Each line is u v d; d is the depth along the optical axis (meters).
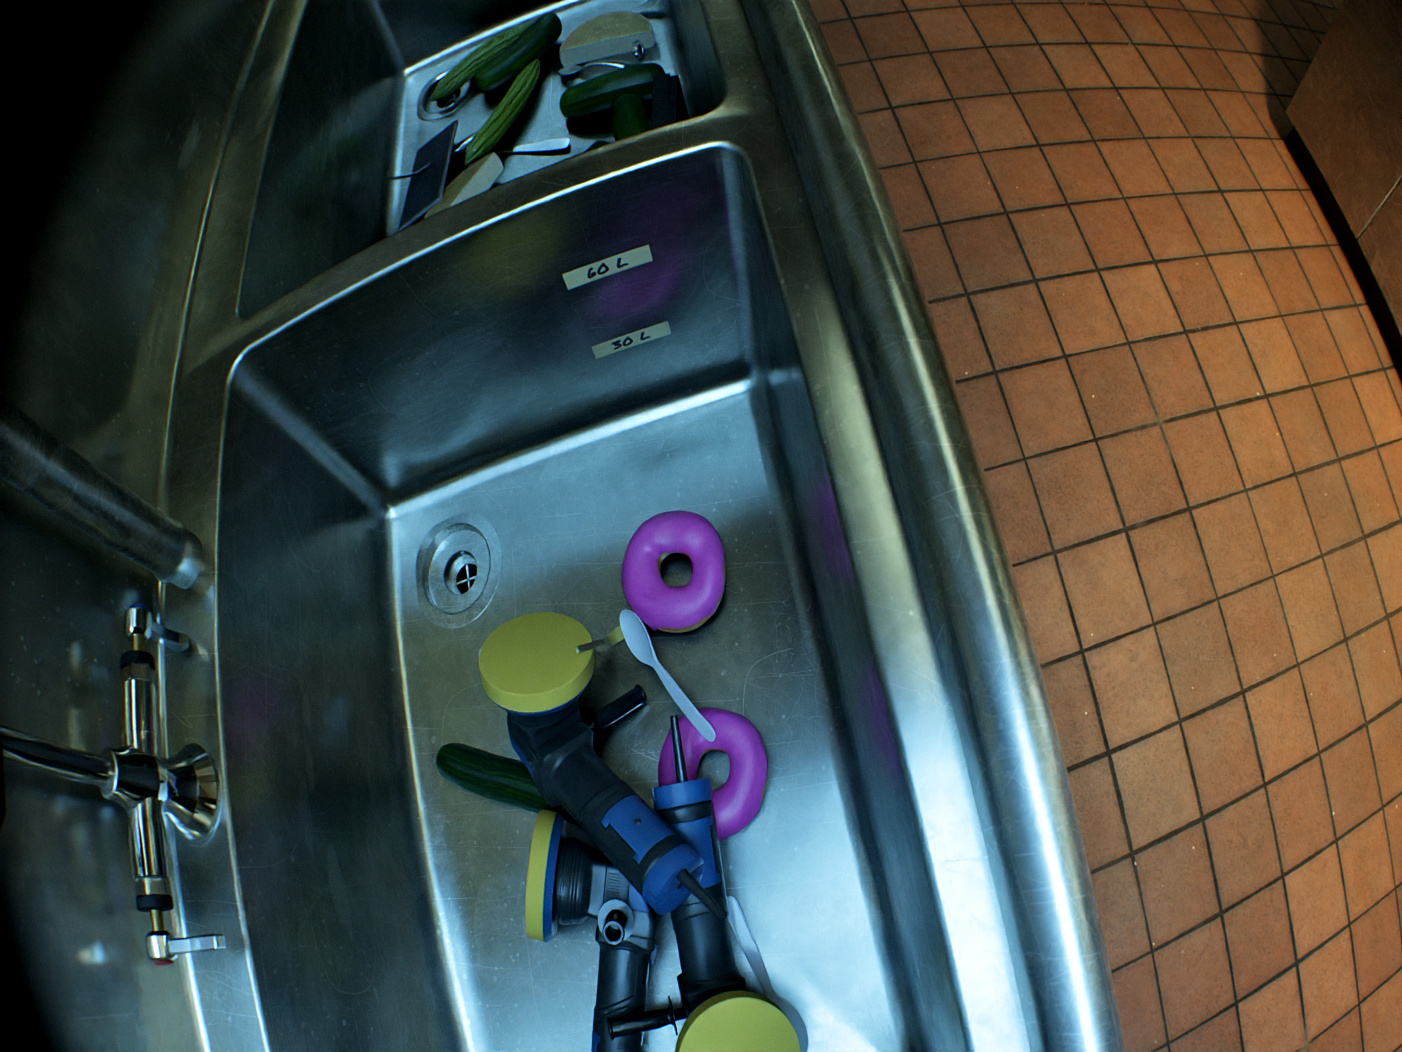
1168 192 1.571
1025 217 1.542
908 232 1.531
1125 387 1.451
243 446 0.507
